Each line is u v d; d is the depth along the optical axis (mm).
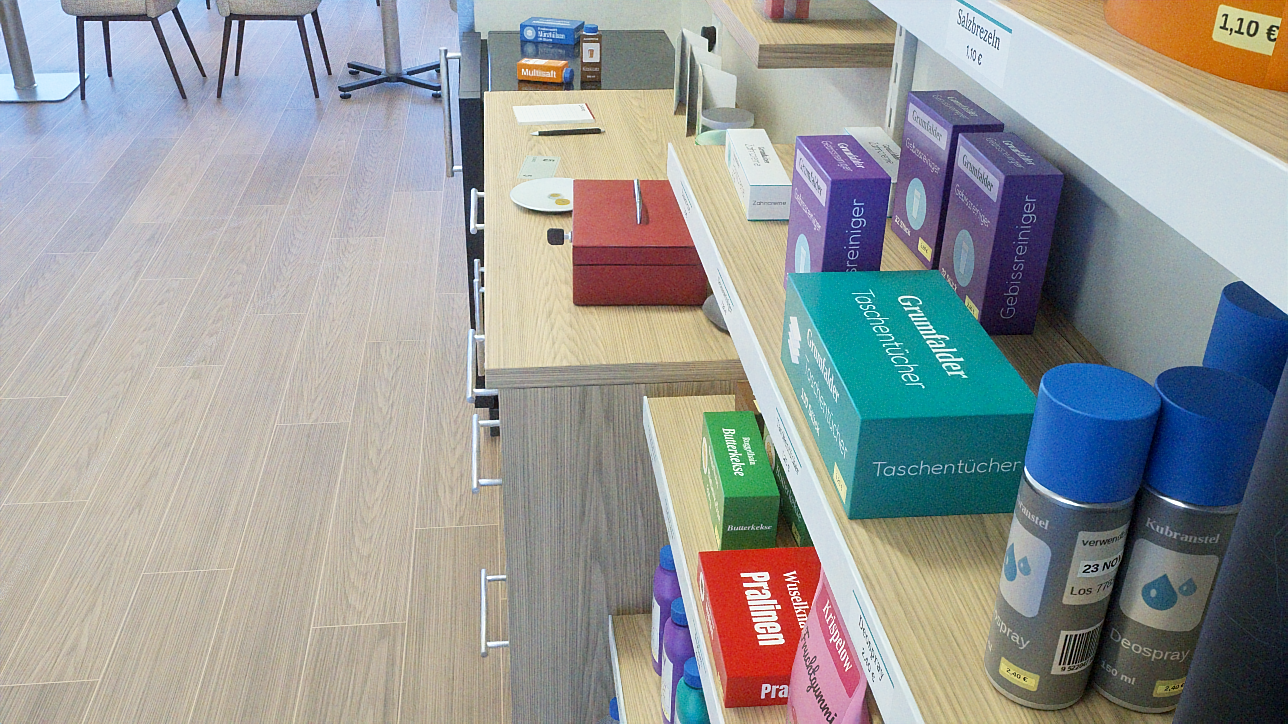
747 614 1057
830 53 1324
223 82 5744
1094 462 501
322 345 3391
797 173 926
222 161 4746
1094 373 524
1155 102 408
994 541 686
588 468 1519
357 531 2626
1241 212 363
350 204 4361
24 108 5312
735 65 2447
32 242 3996
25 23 6719
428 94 5634
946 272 978
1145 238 826
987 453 688
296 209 4307
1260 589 238
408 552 2564
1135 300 842
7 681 2203
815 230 883
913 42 1257
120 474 2802
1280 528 231
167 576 2477
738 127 1890
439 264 3904
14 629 2327
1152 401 503
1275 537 233
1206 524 513
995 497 704
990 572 661
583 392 1465
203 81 5753
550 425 1482
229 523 2643
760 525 1166
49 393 3124
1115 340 872
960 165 940
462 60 2793
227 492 2747
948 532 693
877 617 620
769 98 2152
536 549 1570
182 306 3593
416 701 2179
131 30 6625
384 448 2924
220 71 5470
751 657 1008
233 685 2205
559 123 2295
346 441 2948
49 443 2913
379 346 3392
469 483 2798
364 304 3630
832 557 692
